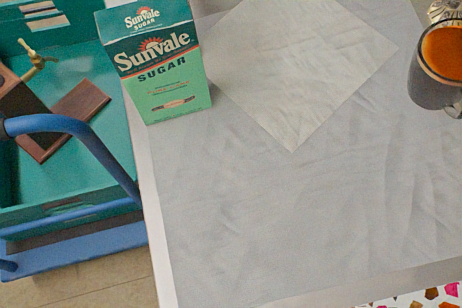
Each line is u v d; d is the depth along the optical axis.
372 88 0.620
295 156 0.588
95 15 0.463
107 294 1.413
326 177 0.576
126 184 0.925
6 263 1.239
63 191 1.354
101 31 0.457
